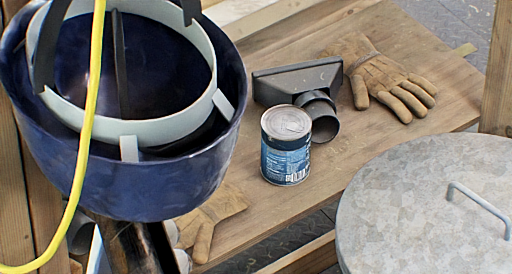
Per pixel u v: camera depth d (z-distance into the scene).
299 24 2.196
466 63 2.919
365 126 2.792
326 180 2.693
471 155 2.363
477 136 2.409
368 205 2.291
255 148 2.749
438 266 2.192
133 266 1.579
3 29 1.645
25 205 1.820
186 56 1.650
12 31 1.592
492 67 2.715
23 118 1.516
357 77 2.854
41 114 1.654
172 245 1.645
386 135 2.776
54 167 1.515
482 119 2.808
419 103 2.805
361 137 2.771
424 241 2.223
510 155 2.369
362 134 2.777
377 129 2.787
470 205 2.270
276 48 2.196
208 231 2.574
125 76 1.657
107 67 1.694
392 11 3.028
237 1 2.077
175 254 1.611
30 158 1.778
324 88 2.856
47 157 1.514
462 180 2.311
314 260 2.619
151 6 1.605
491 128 2.796
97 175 1.480
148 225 1.680
